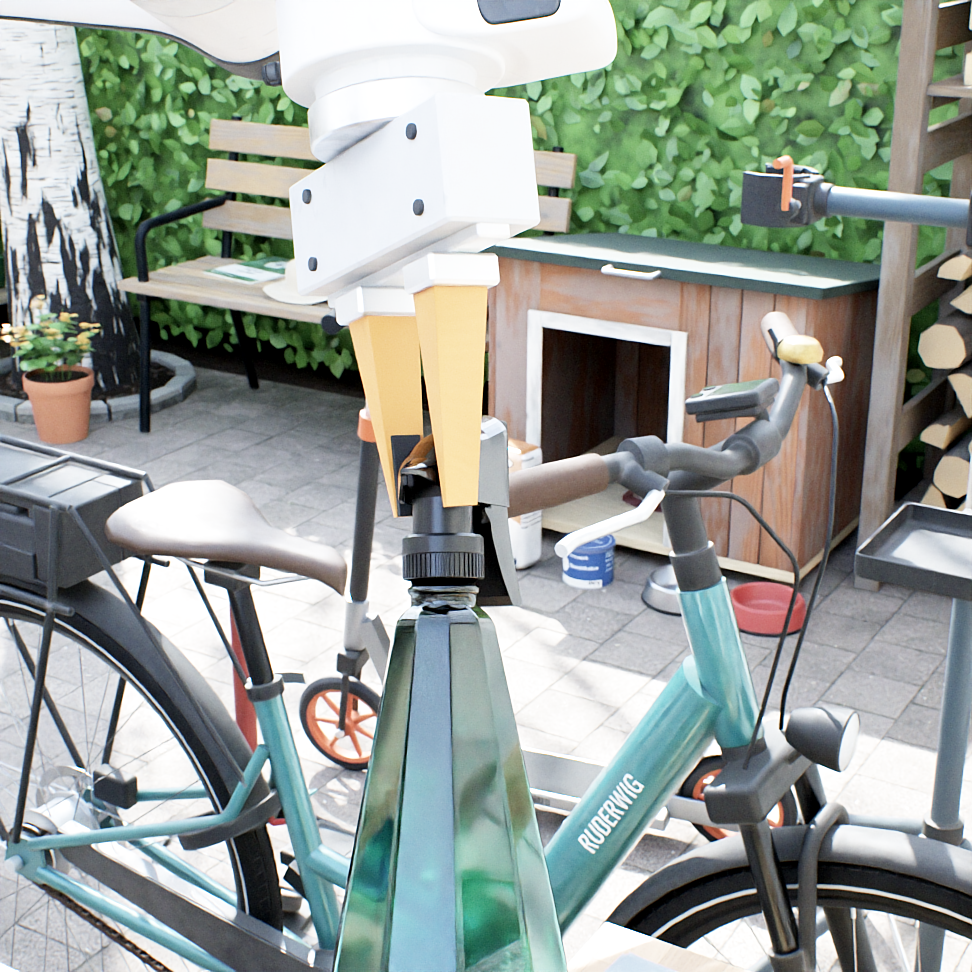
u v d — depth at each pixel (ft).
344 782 9.950
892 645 11.755
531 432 13.216
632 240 14.195
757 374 12.096
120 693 6.962
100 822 7.222
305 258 2.248
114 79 17.923
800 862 4.969
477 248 2.012
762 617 11.856
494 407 13.379
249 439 15.948
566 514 13.528
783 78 14.127
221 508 6.115
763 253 13.939
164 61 17.402
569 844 5.483
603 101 15.095
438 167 1.937
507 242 13.030
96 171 16.610
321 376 17.712
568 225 14.674
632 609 12.307
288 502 14.350
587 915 8.699
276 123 17.103
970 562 6.433
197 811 9.638
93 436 16.008
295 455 15.514
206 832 6.251
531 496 4.174
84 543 6.289
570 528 13.335
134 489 6.474
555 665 11.434
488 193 1.954
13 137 16.102
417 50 2.039
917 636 11.895
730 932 8.559
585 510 13.615
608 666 11.422
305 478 14.929
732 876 5.237
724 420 12.342
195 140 17.488
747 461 4.722
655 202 15.145
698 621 5.011
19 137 16.088
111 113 18.106
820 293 11.492
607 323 12.574
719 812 4.940
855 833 5.022
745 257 13.407
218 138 16.483
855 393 12.862
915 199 6.607
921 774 10.072
